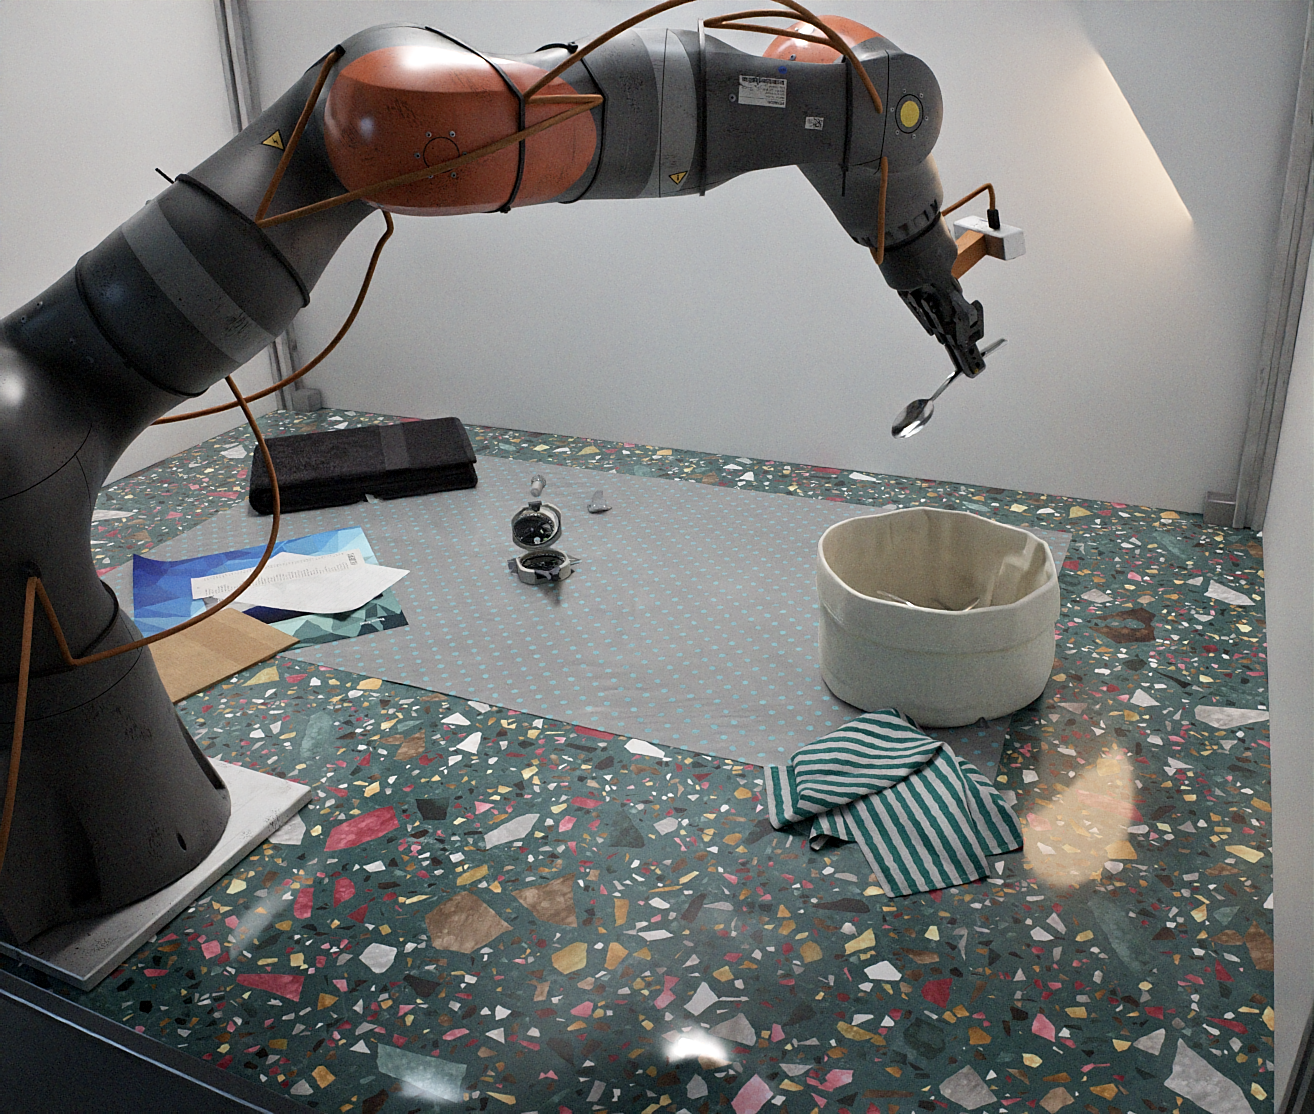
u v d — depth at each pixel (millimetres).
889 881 979
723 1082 797
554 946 923
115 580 1566
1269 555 1444
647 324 1905
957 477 1793
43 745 906
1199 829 1024
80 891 949
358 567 1576
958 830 1018
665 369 1924
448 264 2014
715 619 1416
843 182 988
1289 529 1260
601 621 1421
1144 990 855
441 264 2020
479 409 2107
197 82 1951
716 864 1009
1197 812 1046
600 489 1815
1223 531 1604
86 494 877
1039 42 1510
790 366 1834
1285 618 1175
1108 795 1075
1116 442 1674
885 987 872
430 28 868
